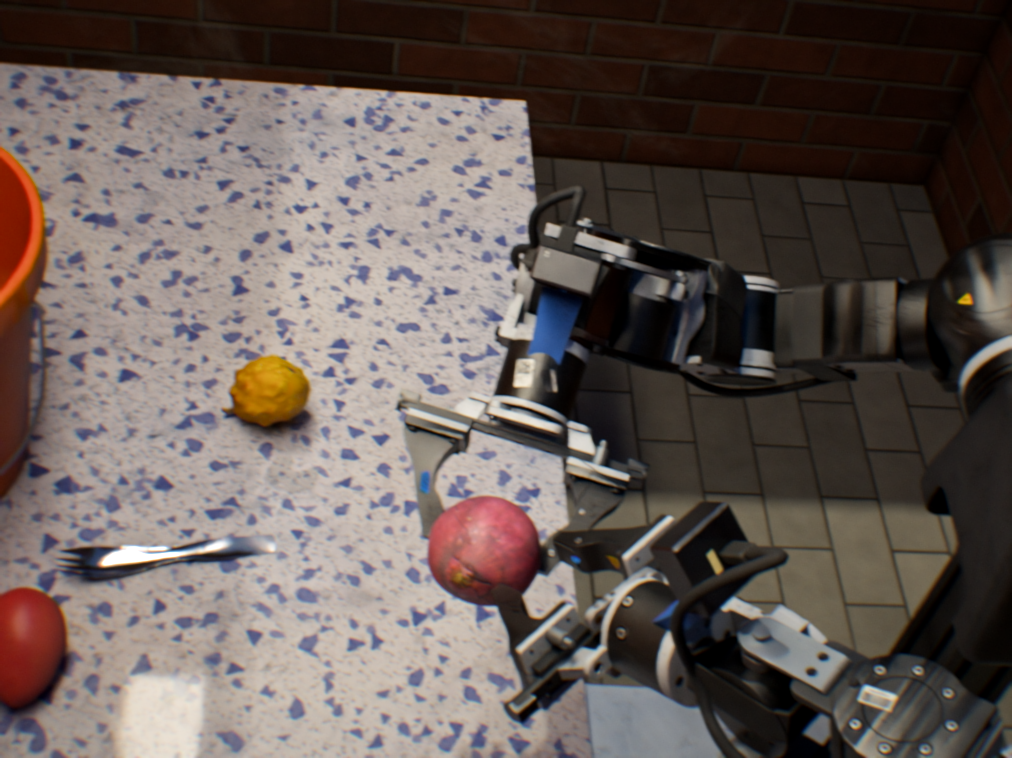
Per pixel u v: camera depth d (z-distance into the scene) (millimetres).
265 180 1563
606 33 2647
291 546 1265
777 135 2858
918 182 2979
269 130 1617
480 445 1371
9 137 1545
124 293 1426
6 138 1543
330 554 1266
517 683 1211
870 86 2781
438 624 1236
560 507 1338
